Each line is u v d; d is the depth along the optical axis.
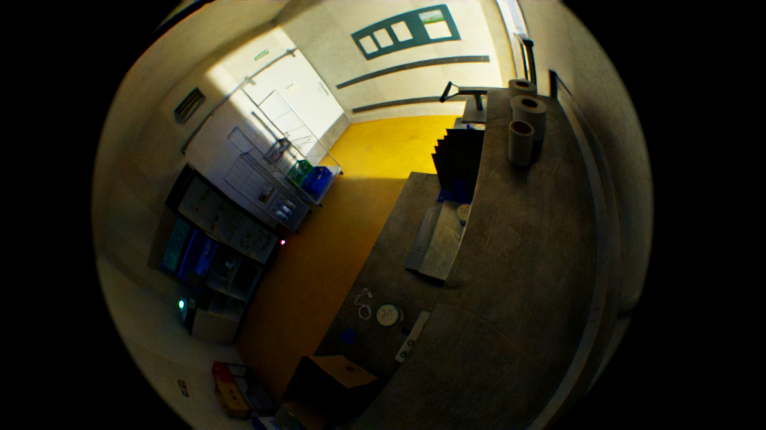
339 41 2.123
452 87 2.172
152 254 1.152
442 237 0.671
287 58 2.340
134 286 0.726
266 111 2.450
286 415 0.483
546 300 0.139
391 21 1.542
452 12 1.078
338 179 2.947
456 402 0.120
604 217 0.134
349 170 2.942
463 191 0.718
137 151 0.792
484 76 1.716
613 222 0.070
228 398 0.683
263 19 1.471
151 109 0.753
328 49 2.335
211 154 1.973
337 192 2.774
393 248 0.864
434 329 0.199
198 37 0.599
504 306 0.170
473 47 1.417
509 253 0.202
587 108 0.150
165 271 1.414
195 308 1.498
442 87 2.263
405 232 0.880
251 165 2.378
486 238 0.231
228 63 1.610
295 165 2.967
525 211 0.216
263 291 2.399
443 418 0.108
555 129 0.236
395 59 2.161
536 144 0.252
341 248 2.167
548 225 0.184
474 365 0.145
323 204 2.779
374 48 2.083
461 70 1.838
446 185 0.789
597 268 0.130
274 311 2.090
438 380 0.153
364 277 0.848
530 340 0.123
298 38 2.181
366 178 2.639
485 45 1.290
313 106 3.120
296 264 2.371
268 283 2.438
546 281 0.152
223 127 2.011
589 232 0.130
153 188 1.209
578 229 0.147
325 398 0.531
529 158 0.234
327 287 1.954
